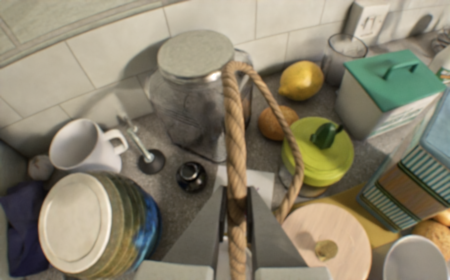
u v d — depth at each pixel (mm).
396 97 322
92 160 311
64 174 395
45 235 225
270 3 368
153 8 309
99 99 387
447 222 278
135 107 438
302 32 447
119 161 387
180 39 297
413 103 330
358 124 384
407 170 231
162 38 348
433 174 203
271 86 494
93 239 215
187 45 288
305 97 435
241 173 121
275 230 92
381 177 276
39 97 328
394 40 589
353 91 369
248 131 433
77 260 208
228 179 122
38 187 330
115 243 218
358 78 346
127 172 395
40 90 320
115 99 403
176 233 335
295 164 267
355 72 353
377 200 301
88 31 289
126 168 399
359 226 215
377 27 464
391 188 266
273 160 397
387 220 305
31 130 368
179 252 78
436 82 339
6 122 330
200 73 257
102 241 211
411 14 521
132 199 257
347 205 344
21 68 279
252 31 403
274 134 401
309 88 420
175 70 262
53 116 369
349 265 195
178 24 340
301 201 355
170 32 345
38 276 291
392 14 496
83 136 369
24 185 330
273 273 65
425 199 227
